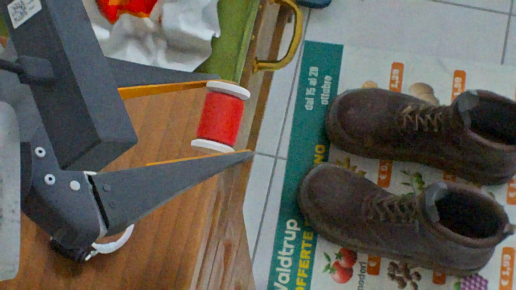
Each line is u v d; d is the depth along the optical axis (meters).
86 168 0.516
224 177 0.897
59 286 0.755
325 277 1.611
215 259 0.950
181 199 0.772
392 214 1.527
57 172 0.608
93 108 0.499
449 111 1.502
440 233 1.447
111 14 1.212
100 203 0.620
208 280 0.930
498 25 1.730
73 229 0.602
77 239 0.606
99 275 0.757
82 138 0.499
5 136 0.531
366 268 1.613
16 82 0.537
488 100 1.508
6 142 0.532
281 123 1.692
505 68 1.706
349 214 1.570
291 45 1.286
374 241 1.569
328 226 1.589
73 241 0.607
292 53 1.283
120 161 0.783
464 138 1.499
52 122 0.510
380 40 1.730
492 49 1.718
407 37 1.730
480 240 1.447
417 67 1.712
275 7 1.496
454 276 1.605
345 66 1.717
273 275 1.615
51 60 0.513
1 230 0.543
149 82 0.682
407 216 1.508
